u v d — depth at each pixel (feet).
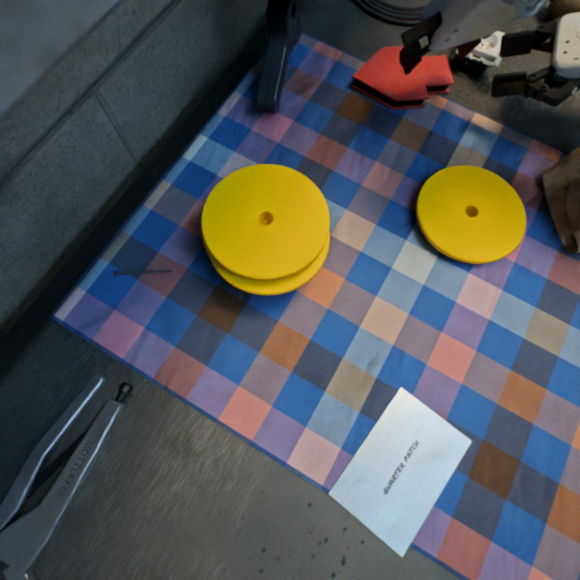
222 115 1.861
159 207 1.702
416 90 1.850
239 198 1.426
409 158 1.810
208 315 1.559
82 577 1.283
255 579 1.292
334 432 1.434
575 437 1.448
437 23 1.366
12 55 0.231
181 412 1.448
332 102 1.900
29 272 1.597
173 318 1.552
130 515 1.341
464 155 1.822
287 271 1.342
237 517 1.346
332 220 1.702
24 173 1.347
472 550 1.328
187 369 1.492
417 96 1.839
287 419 1.444
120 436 1.418
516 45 1.729
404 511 1.354
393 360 1.520
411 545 1.328
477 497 1.378
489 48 1.905
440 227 1.627
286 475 1.390
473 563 1.316
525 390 1.496
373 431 1.432
